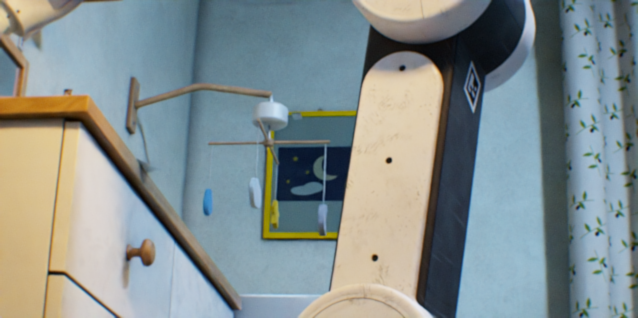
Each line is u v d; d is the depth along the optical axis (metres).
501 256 3.400
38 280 1.200
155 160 3.253
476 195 3.471
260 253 3.487
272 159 3.569
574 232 3.210
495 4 1.217
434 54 1.211
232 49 3.726
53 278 1.201
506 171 3.485
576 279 3.166
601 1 3.532
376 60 1.235
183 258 1.715
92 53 2.697
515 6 1.266
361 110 1.209
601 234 3.173
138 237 1.481
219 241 3.514
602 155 3.265
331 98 3.629
